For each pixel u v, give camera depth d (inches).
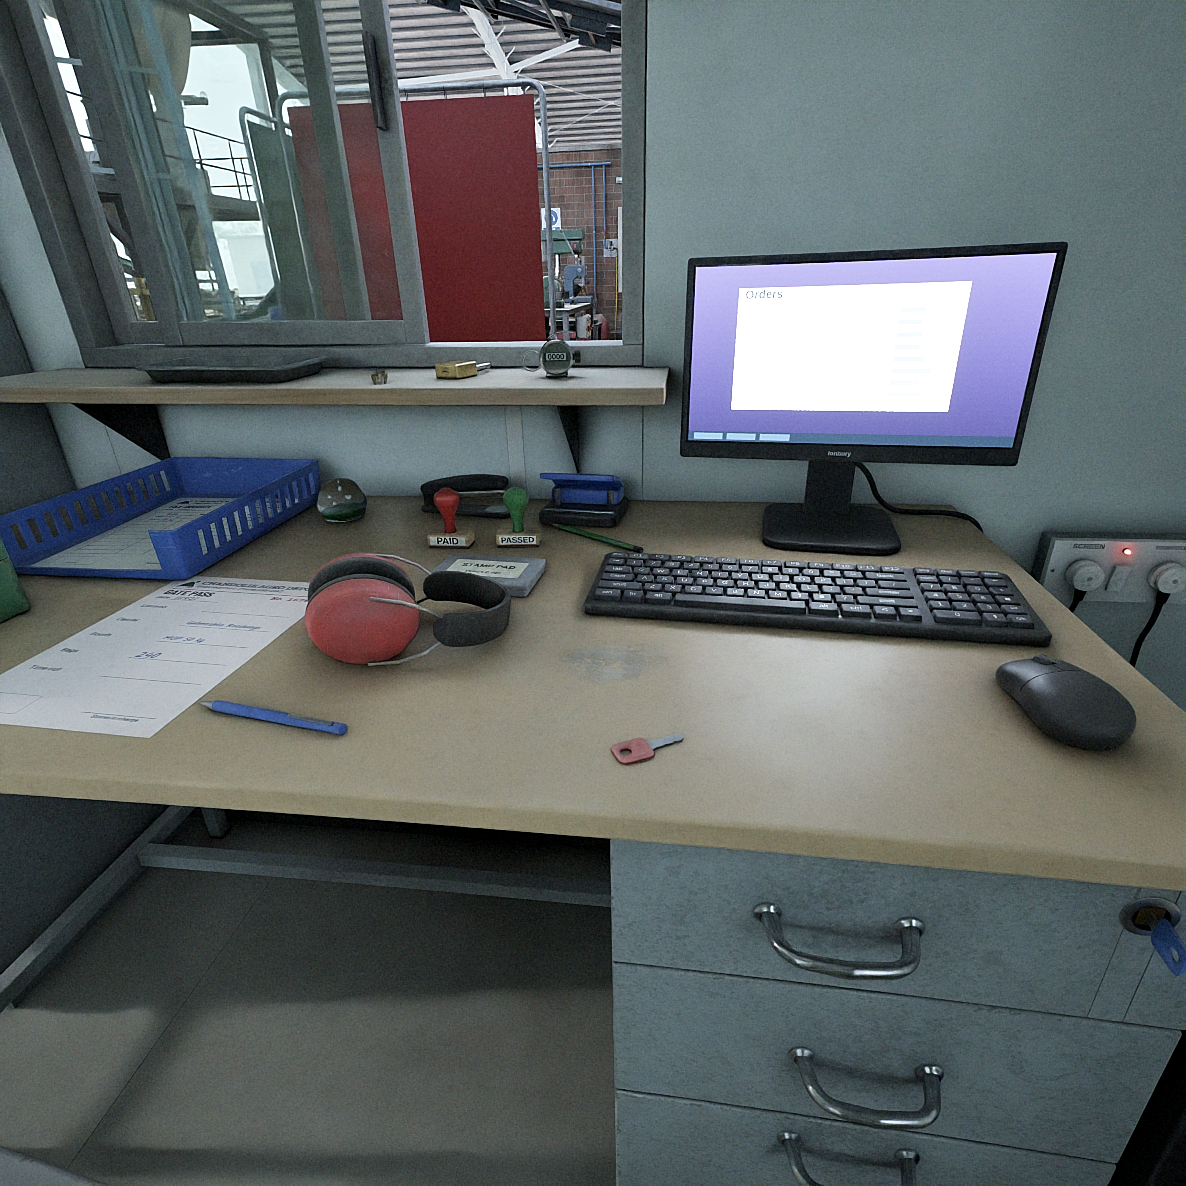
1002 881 18.65
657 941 21.48
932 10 31.40
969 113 32.74
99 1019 44.24
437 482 40.36
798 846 17.45
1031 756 19.58
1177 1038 20.15
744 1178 26.19
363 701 22.91
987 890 18.85
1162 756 19.49
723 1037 22.97
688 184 35.38
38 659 26.09
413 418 42.57
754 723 21.25
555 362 35.65
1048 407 37.56
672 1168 26.58
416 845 56.54
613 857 20.23
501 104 117.25
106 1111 39.44
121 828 52.71
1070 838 16.80
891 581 28.39
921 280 30.45
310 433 43.92
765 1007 22.07
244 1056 41.79
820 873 19.41
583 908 50.52
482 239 126.36
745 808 17.91
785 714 21.65
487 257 127.55
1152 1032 20.20
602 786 18.81
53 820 47.08
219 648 26.49
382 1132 37.90
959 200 34.18
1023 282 29.63
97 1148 37.84
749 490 41.65
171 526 39.31
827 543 33.74
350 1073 40.68
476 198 123.66
